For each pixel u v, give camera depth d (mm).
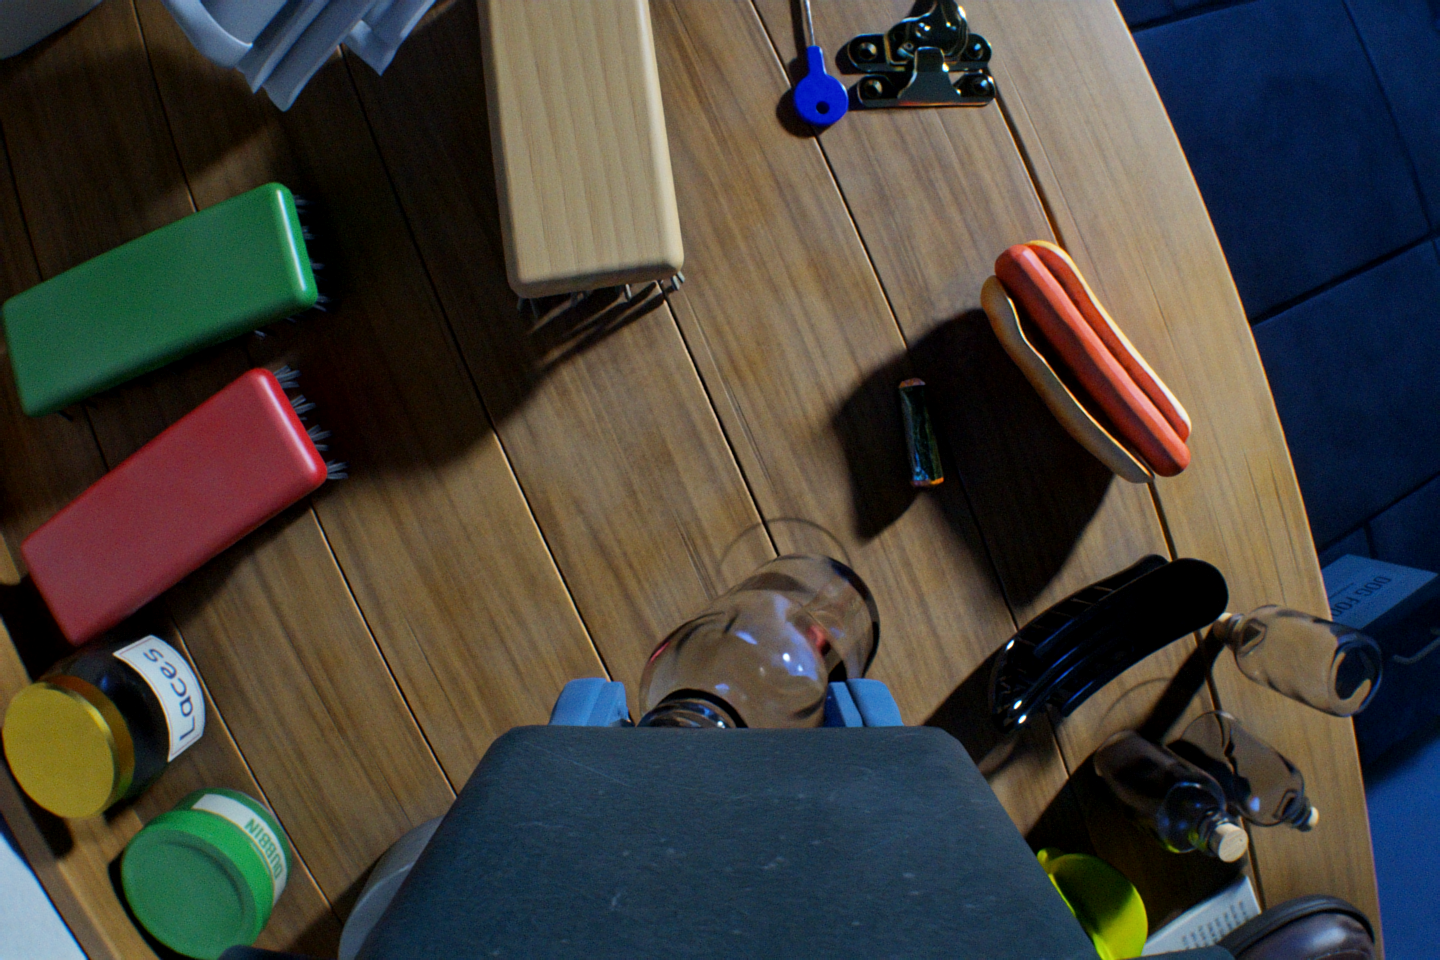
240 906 335
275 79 313
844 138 389
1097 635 392
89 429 358
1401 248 1420
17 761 284
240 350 365
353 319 370
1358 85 1379
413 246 371
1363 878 459
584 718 146
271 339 366
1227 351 418
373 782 387
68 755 287
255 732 378
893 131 391
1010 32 393
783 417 395
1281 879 450
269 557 374
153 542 329
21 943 277
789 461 397
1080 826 429
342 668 381
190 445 328
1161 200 408
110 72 345
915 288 398
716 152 383
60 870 304
